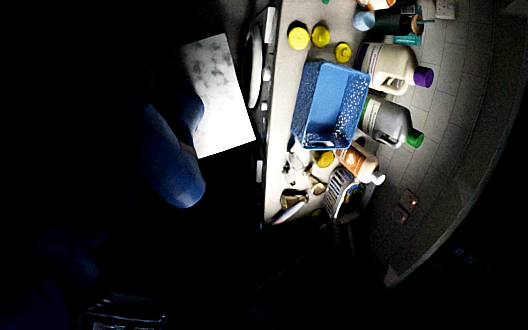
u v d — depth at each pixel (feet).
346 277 0.342
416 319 1.384
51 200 2.802
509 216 0.788
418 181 2.111
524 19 0.570
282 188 2.423
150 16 3.017
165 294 3.814
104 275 0.465
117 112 3.486
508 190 0.878
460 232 1.106
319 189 2.223
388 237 2.498
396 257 2.269
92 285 0.348
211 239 6.238
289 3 1.517
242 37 4.068
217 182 5.429
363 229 3.118
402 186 2.375
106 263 3.569
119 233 4.679
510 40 0.794
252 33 2.520
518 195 0.747
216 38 1.779
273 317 0.186
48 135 2.416
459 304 0.903
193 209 5.513
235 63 4.268
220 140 2.272
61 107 2.520
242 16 3.852
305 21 1.644
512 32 0.745
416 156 2.174
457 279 1.124
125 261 4.182
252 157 3.196
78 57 2.051
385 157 2.739
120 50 2.994
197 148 2.195
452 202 1.577
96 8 2.217
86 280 0.333
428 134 1.995
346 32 1.840
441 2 1.429
